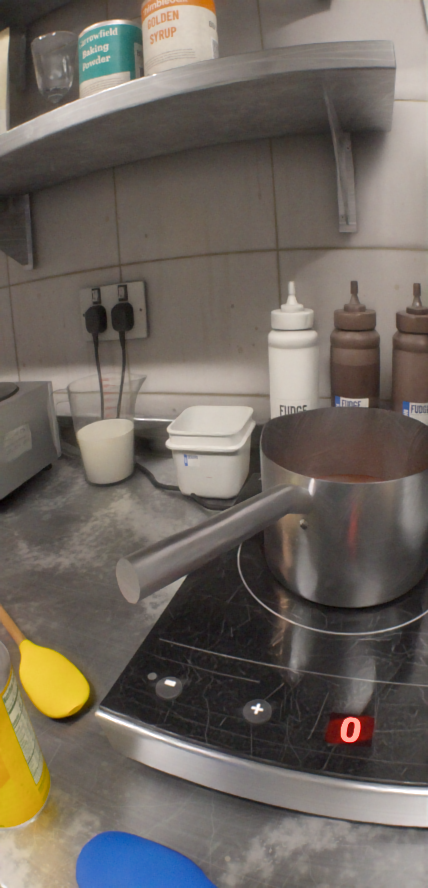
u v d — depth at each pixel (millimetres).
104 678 405
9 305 960
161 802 289
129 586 228
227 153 714
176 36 468
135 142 627
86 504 726
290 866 235
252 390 808
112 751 331
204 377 835
